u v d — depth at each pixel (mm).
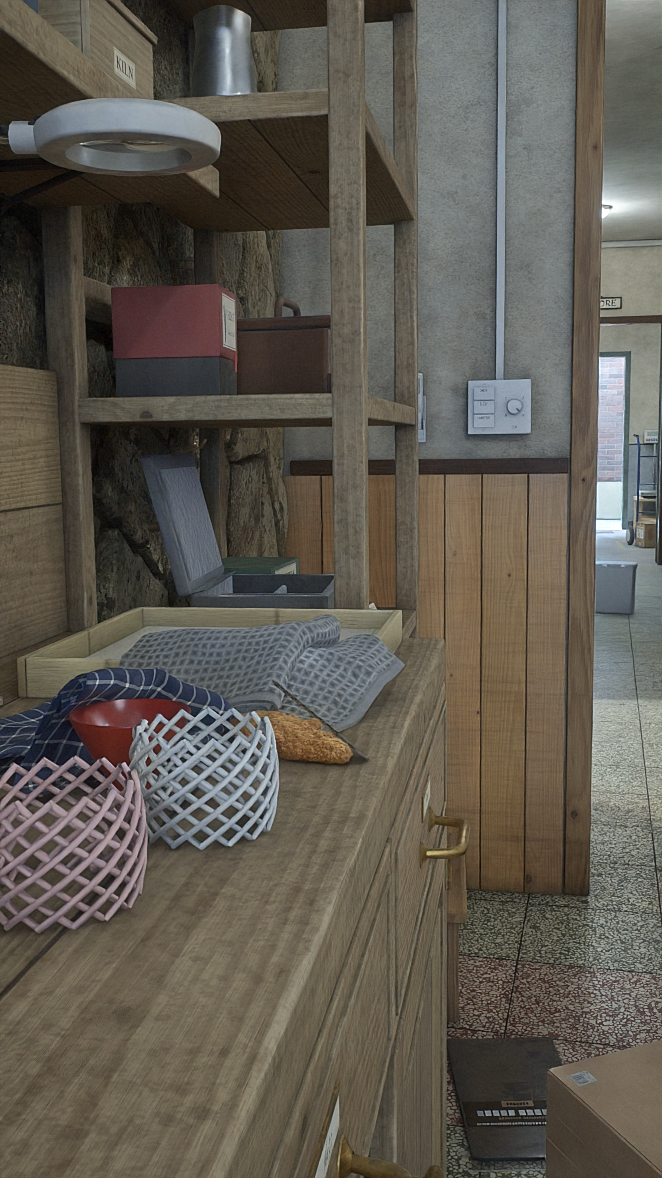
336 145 1202
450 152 2517
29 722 854
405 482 1836
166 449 1779
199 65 1339
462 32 2479
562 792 2653
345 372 1232
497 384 2529
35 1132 357
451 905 2090
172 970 466
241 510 2228
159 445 1751
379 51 2515
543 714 2636
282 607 1385
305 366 1446
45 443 1257
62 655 1049
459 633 2645
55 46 799
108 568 1534
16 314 1237
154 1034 416
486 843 2700
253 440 2297
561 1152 1367
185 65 1825
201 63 1337
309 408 1246
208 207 1664
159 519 1387
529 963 2337
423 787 994
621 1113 1298
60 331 1282
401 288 1796
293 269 2611
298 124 1237
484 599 2624
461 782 2692
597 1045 2017
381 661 943
